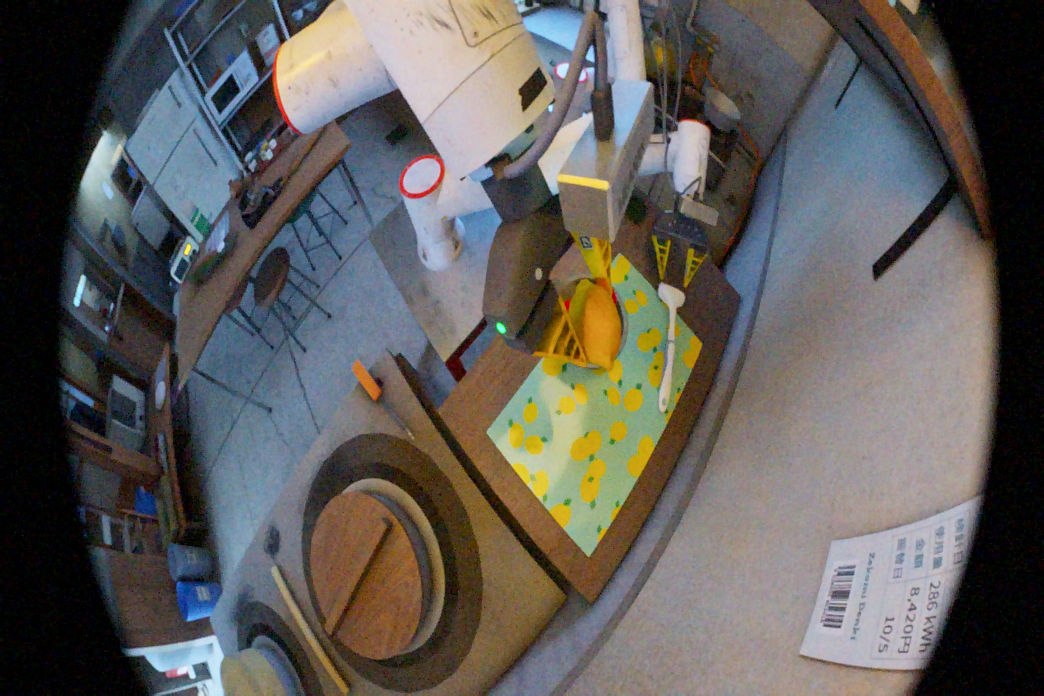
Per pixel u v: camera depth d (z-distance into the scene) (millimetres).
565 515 473
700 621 196
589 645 334
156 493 663
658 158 575
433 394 940
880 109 149
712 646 160
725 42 870
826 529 117
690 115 978
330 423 644
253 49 1116
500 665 477
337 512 493
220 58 908
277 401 1279
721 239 1040
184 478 975
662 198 1192
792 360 287
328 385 1333
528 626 512
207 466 1061
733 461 321
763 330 424
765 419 294
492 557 565
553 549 456
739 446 326
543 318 184
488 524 589
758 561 176
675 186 540
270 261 1084
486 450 512
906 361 82
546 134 101
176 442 958
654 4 467
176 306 1480
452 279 742
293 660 397
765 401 314
